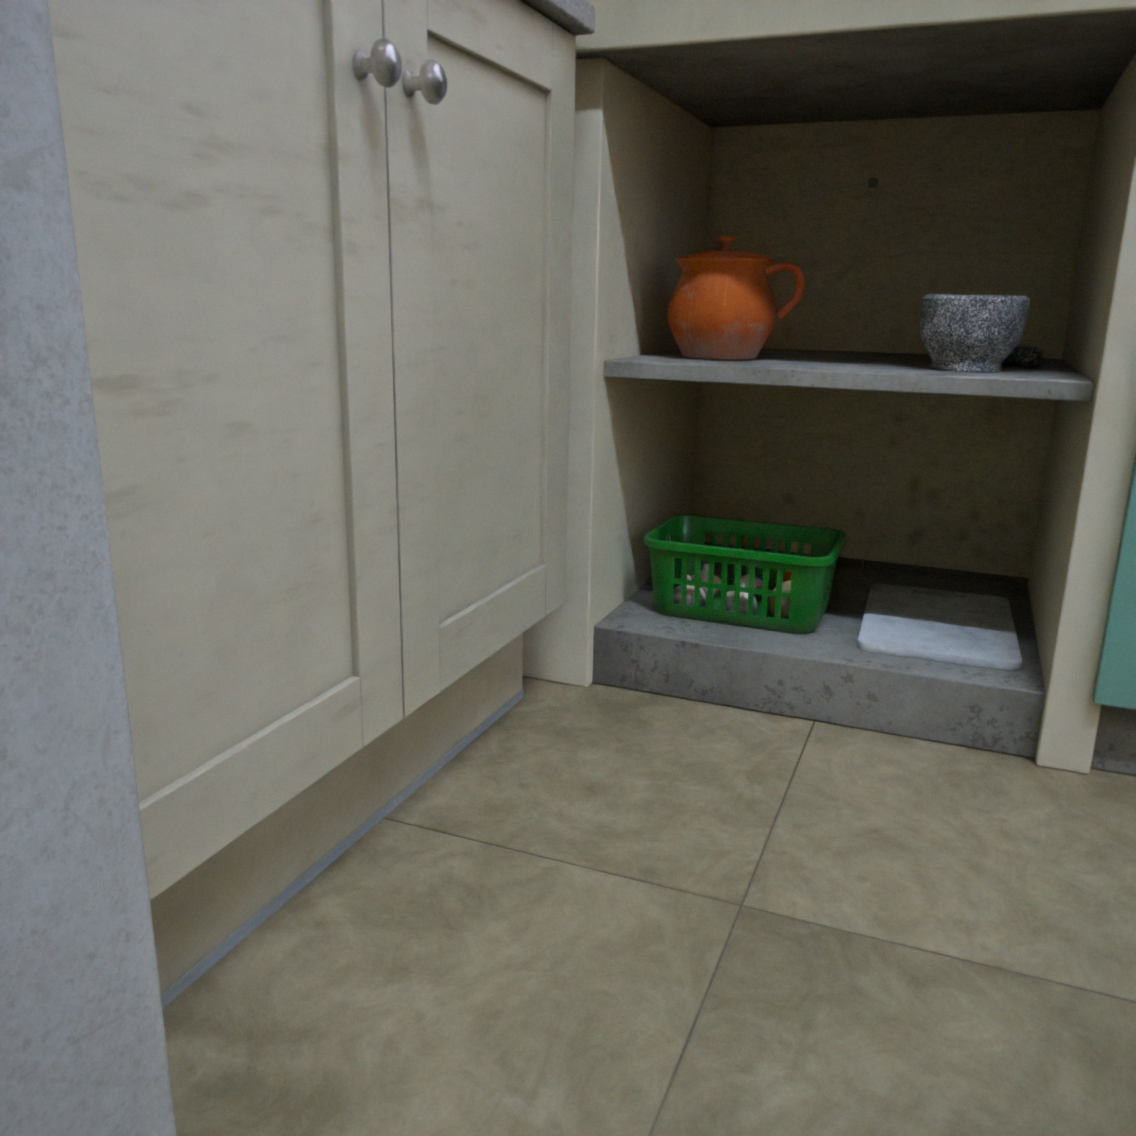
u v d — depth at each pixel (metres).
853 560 1.790
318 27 0.732
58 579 0.301
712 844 1.032
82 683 0.315
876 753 1.247
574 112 1.237
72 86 0.546
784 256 1.707
